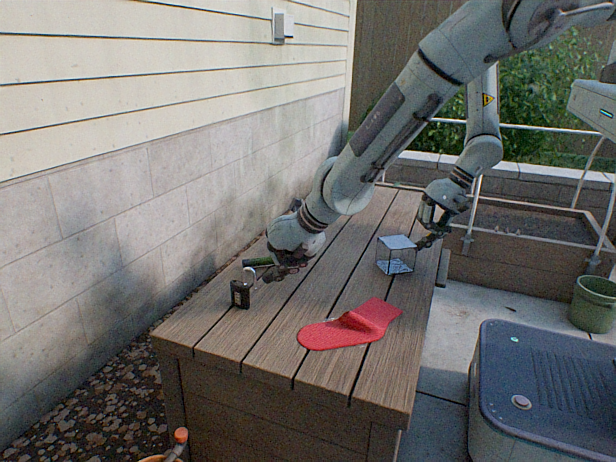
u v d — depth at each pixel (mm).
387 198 1613
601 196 2288
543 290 1978
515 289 2025
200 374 839
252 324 864
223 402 847
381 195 1643
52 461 1148
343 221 1387
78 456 1164
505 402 1062
